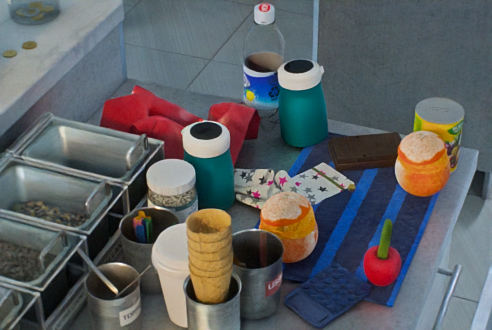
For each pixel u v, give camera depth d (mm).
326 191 1615
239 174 1645
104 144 1580
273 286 1374
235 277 1294
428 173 1552
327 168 1664
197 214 1239
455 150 1631
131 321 1346
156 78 3644
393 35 2873
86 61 1749
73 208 1509
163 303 1425
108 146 1579
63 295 1398
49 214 1495
